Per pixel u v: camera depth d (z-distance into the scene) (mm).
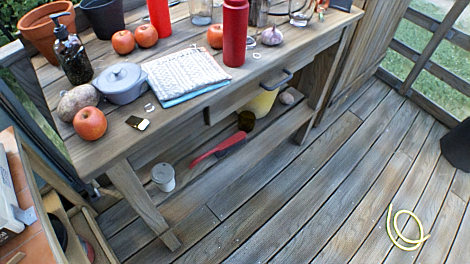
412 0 4479
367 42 1177
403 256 1081
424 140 1531
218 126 1174
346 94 1549
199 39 664
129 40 596
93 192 1175
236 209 1268
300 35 686
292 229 1198
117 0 598
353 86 1493
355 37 1008
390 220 1203
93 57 626
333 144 1507
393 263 1065
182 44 650
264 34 626
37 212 512
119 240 1154
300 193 1314
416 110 1704
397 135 1553
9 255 445
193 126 611
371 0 861
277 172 1393
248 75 579
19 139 671
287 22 740
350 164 1419
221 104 603
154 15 609
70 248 770
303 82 1423
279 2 826
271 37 617
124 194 569
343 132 1564
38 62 630
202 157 993
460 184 1315
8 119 739
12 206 463
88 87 479
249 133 1151
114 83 478
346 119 1632
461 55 3160
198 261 1108
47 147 885
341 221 1214
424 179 1345
